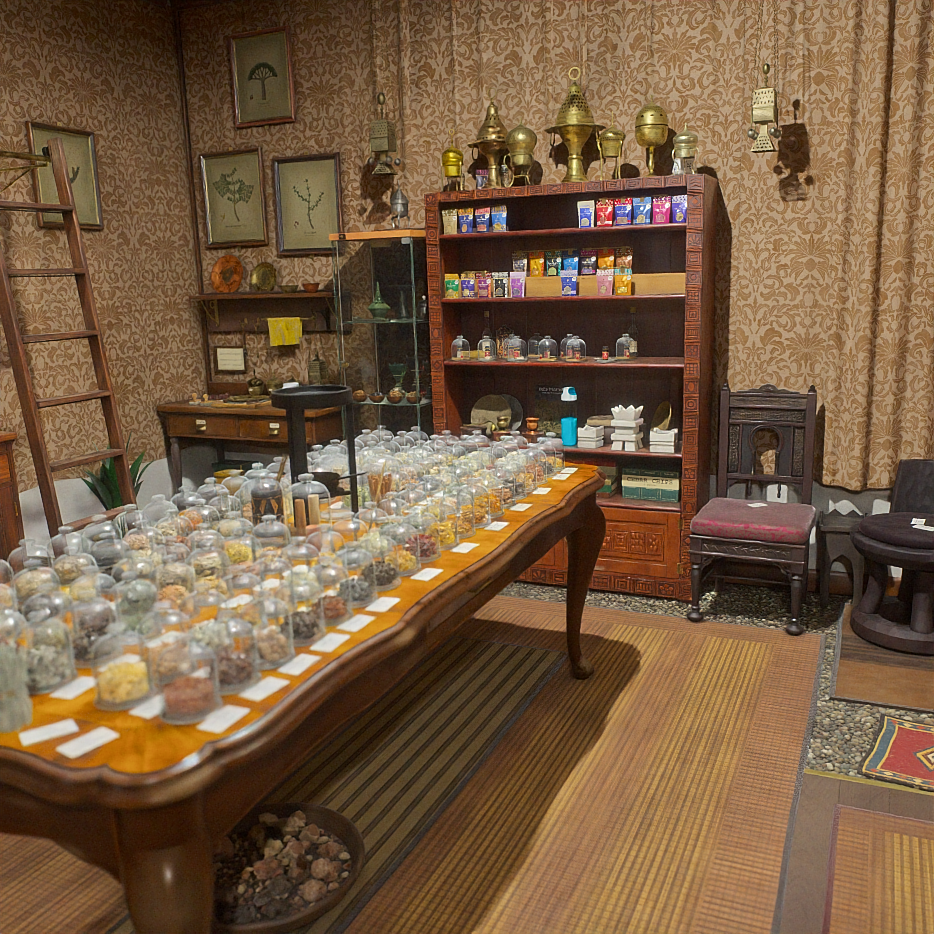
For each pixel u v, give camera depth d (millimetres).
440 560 2123
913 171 3511
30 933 2029
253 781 1457
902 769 2581
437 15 4198
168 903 1245
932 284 3547
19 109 3951
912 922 1980
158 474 4867
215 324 5041
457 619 2151
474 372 4473
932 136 3464
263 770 1484
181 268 4922
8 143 3915
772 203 3746
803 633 3564
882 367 3704
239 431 4625
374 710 3030
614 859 2228
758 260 3812
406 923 2029
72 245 3606
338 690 1676
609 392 4215
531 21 4029
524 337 4330
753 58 3672
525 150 3867
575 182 3772
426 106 4312
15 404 4025
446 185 4354
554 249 4015
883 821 2345
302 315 4797
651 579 3998
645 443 4096
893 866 2167
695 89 3813
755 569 4121
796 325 3804
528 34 4043
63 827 1336
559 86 4036
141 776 1231
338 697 1678
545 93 4055
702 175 3561
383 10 4300
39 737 1338
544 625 3728
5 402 3980
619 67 3915
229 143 4795
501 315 4354
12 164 3939
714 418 4061
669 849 2260
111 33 4390
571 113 3812
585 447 4031
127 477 3745
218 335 5089
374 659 1647
